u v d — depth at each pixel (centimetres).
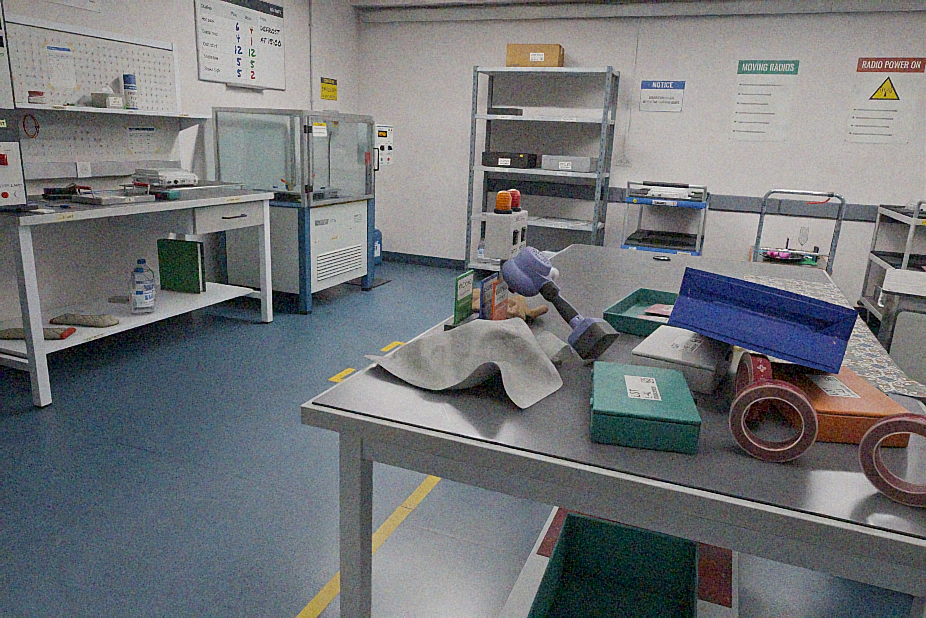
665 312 151.5
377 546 201.3
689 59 507.8
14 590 175.7
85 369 332.5
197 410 291.0
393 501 226.3
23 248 268.0
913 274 210.1
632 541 150.7
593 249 245.6
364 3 582.0
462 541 205.8
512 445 86.2
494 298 124.2
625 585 153.8
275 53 500.6
